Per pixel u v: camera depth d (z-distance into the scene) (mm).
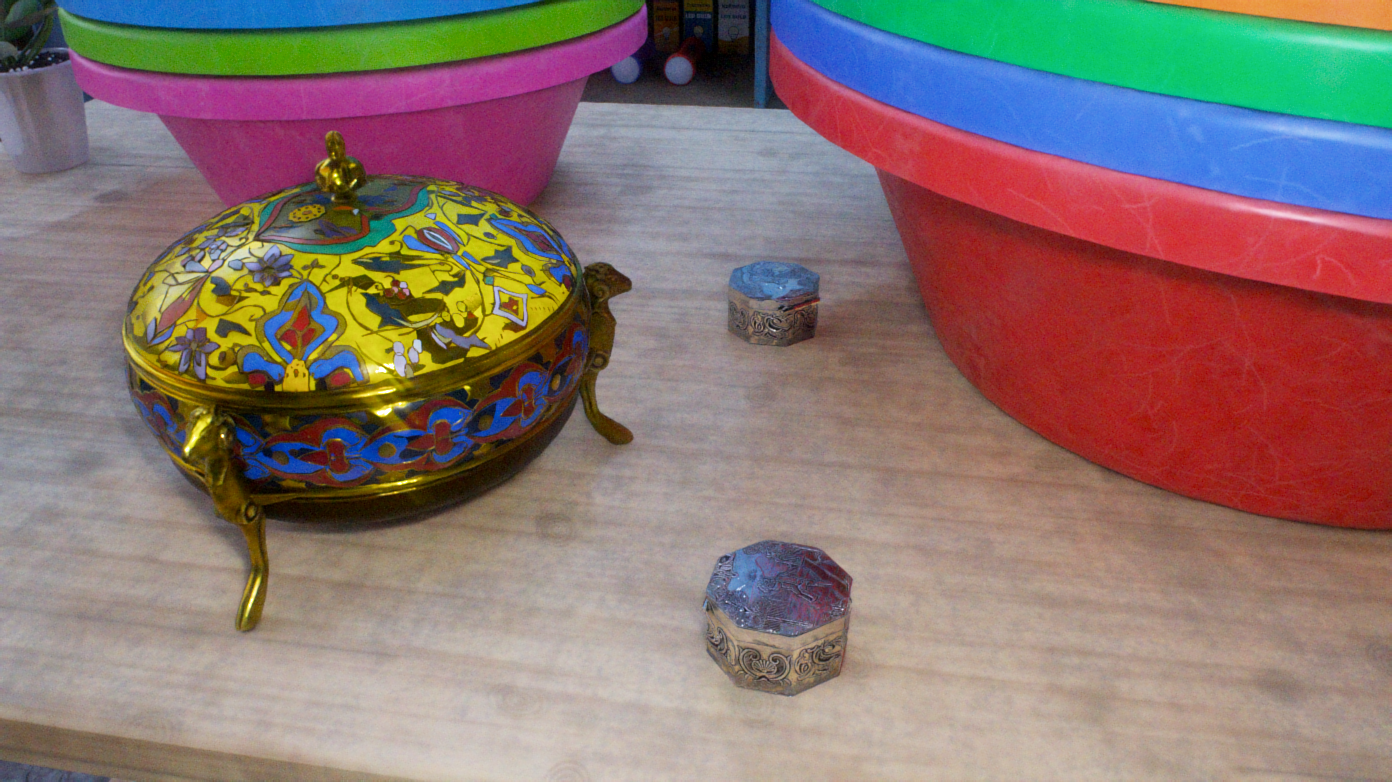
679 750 286
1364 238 243
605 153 703
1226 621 325
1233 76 242
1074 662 311
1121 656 313
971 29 282
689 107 790
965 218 354
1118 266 314
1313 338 296
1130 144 262
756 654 297
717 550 357
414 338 306
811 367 460
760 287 475
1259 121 243
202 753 291
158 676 309
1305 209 248
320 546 360
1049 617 328
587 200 630
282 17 450
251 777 293
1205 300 304
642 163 685
